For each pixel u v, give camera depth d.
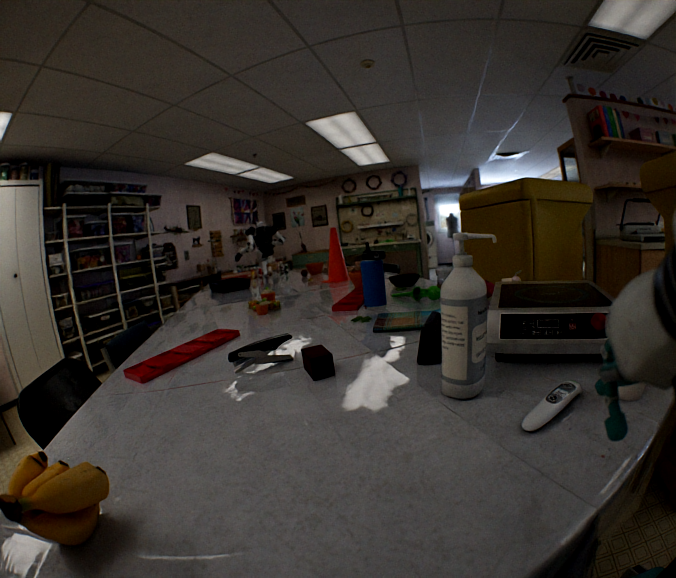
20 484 0.122
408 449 0.364
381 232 5.487
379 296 1.161
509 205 1.565
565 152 2.177
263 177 5.071
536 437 0.323
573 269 1.568
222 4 0.951
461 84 2.113
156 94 1.617
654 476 0.584
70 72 0.922
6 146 1.138
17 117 0.949
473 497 0.255
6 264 1.363
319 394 0.554
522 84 1.967
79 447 0.326
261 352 0.698
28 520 0.094
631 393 0.308
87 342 2.207
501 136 3.532
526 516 0.204
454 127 3.263
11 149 1.225
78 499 0.159
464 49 1.557
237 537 0.224
